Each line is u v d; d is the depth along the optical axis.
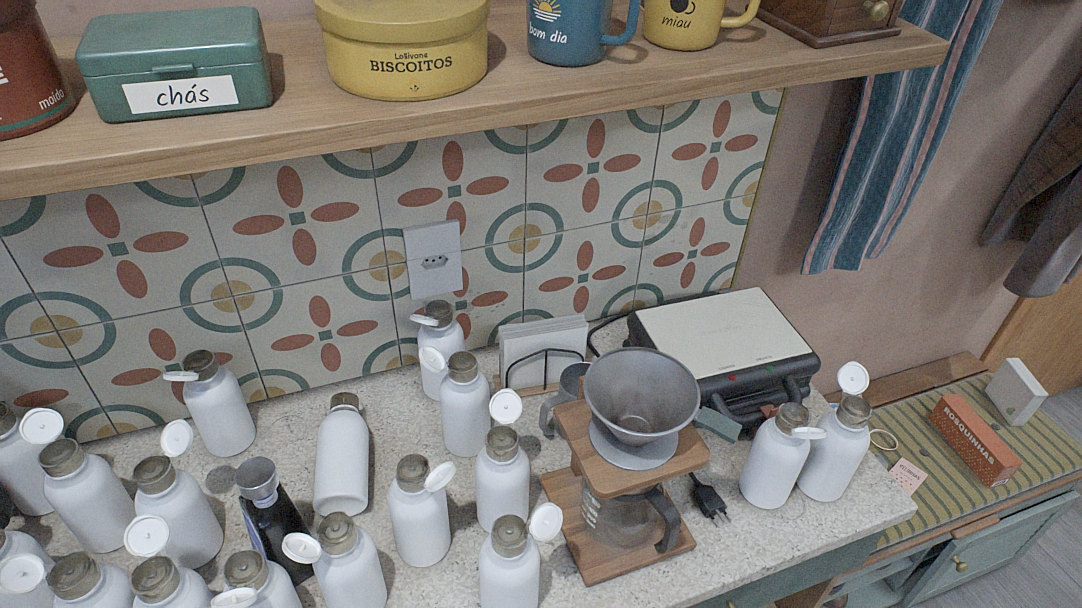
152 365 0.899
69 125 0.518
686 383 0.743
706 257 1.167
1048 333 1.925
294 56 0.630
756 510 0.903
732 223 1.138
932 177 1.276
